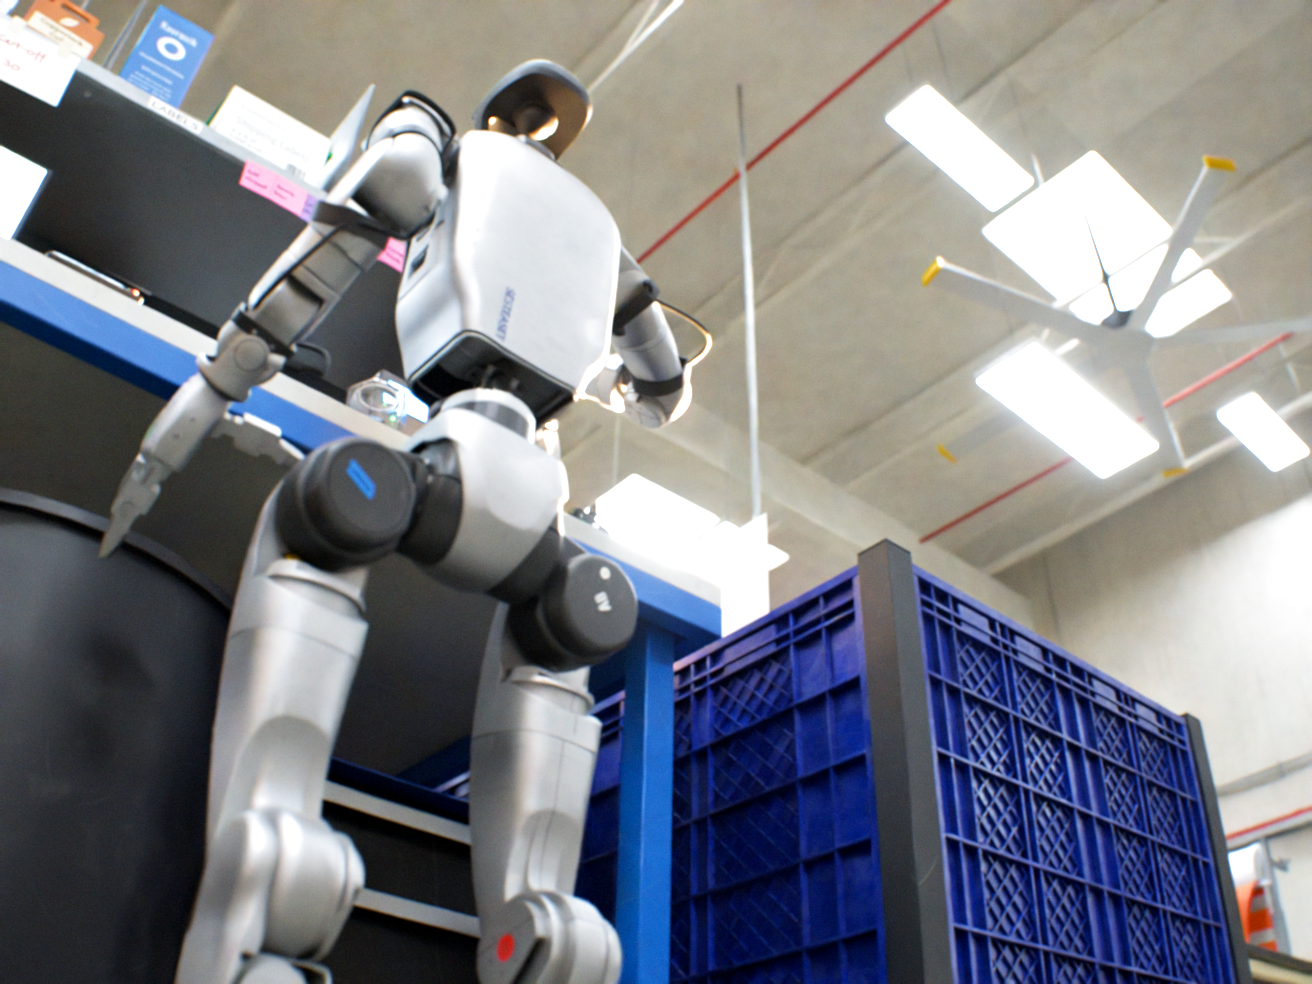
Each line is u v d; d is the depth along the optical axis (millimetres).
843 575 1513
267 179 1980
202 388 947
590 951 822
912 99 7961
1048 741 1559
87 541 1072
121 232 2117
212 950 672
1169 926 1545
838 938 1267
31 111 1885
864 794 1348
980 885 1298
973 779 1398
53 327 1050
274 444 991
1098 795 1589
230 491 1334
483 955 847
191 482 1321
